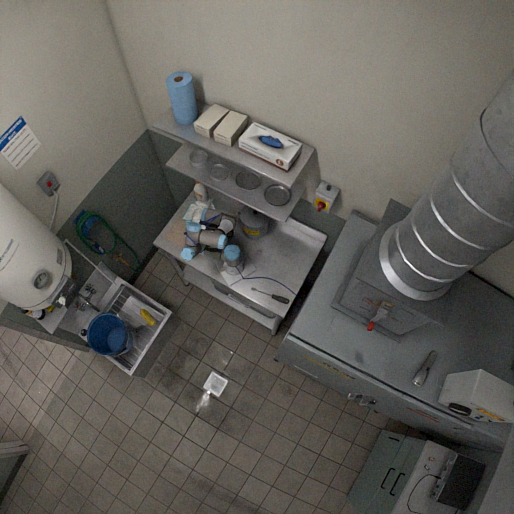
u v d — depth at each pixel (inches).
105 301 93.91
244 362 100.49
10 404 89.72
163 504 80.95
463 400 39.52
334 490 84.11
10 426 86.48
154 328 99.94
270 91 48.38
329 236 76.63
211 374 98.60
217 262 76.12
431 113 36.71
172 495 82.40
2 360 95.86
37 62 40.68
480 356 50.00
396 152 45.56
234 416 93.58
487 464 56.56
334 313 53.24
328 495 83.46
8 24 32.15
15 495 76.15
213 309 107.17
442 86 32.70
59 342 81.95
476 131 21.40
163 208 105.08
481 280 55.91
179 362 99.83
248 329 104.79
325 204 61.56
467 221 25.04
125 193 82.52
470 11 23.49
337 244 58.28
